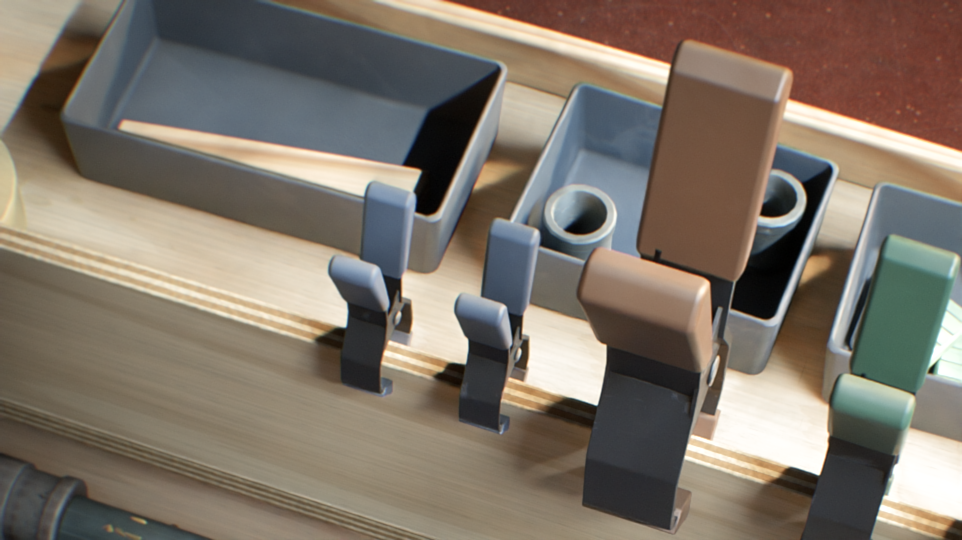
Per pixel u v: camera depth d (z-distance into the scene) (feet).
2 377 3.586
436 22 3.902
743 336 3.629
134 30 3.878
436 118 3.919
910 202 3.730
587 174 3.881
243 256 3.789
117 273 3.252
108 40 3.788
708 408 3.239
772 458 3.664
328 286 3.770
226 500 3.778
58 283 3.296
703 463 3.159
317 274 3.779
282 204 3.723
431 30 3.924
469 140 3.716
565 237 3.656
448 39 3.930
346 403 3.320
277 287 3.764
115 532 3.597
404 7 3.899
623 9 7.798
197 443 3.561
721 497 3.211
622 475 3.051
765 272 3.795
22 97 3.920
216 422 3.487
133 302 3.274
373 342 3.125
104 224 3.806
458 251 3.813
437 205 3.837
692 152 2.813
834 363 3.594
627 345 2.807
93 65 3.759
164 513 3.889
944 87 7.716
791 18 7.818
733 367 3.718
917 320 2.886
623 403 2.987
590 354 3.735
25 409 3.650
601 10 7.791
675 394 2.962
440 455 3.358
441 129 3.909
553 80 3.935
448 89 3.870
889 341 2.919
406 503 3.507
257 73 3.947
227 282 3.764
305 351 3.238
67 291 3.307
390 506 3.531
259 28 3.880
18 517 3.597
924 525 3.132
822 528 3.067
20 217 3.747
